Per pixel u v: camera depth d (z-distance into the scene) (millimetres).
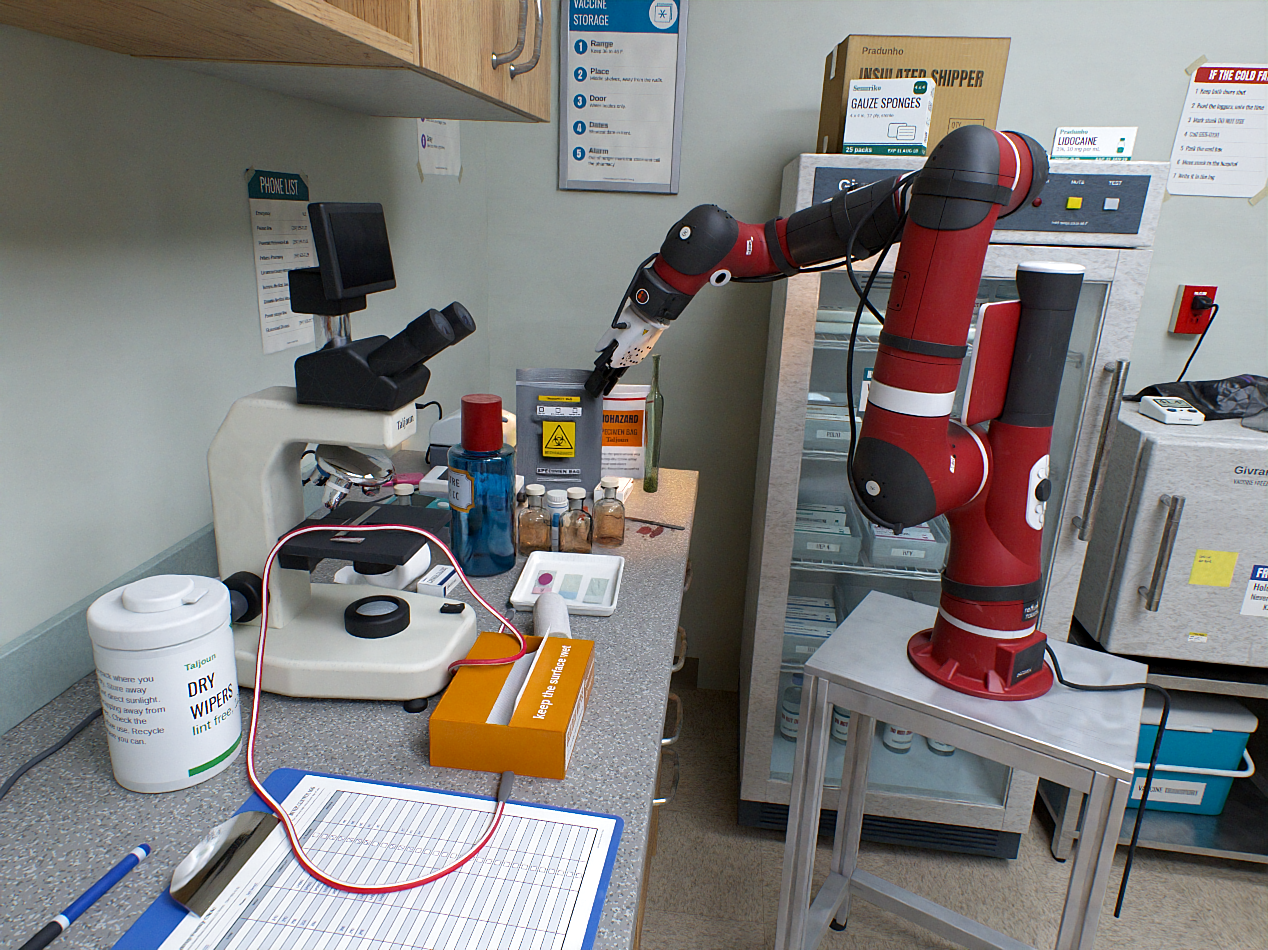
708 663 2594
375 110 1422
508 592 1137
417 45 884
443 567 1162
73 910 615
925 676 1307
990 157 1008
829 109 1793
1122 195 1503
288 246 1282
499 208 2268
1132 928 1825
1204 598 1786
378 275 844
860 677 1296
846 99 1669
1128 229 1518
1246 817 2041
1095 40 2003
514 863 675
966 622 1278
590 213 2244
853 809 1683
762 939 1747
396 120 1648
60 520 884
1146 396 1896
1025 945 1594
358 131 1490
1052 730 1188
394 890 641
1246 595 1774
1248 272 2110
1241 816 2044
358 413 831
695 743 2356
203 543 1096
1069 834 1967
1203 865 2012
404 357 796
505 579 1175
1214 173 2053
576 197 2237
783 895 1457
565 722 775
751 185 2178
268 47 818
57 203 853
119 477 963
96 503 931
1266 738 2170
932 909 1661
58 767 774
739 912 1809
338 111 1413
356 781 761
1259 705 2203
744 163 2165
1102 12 1986
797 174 1563
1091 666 1360
